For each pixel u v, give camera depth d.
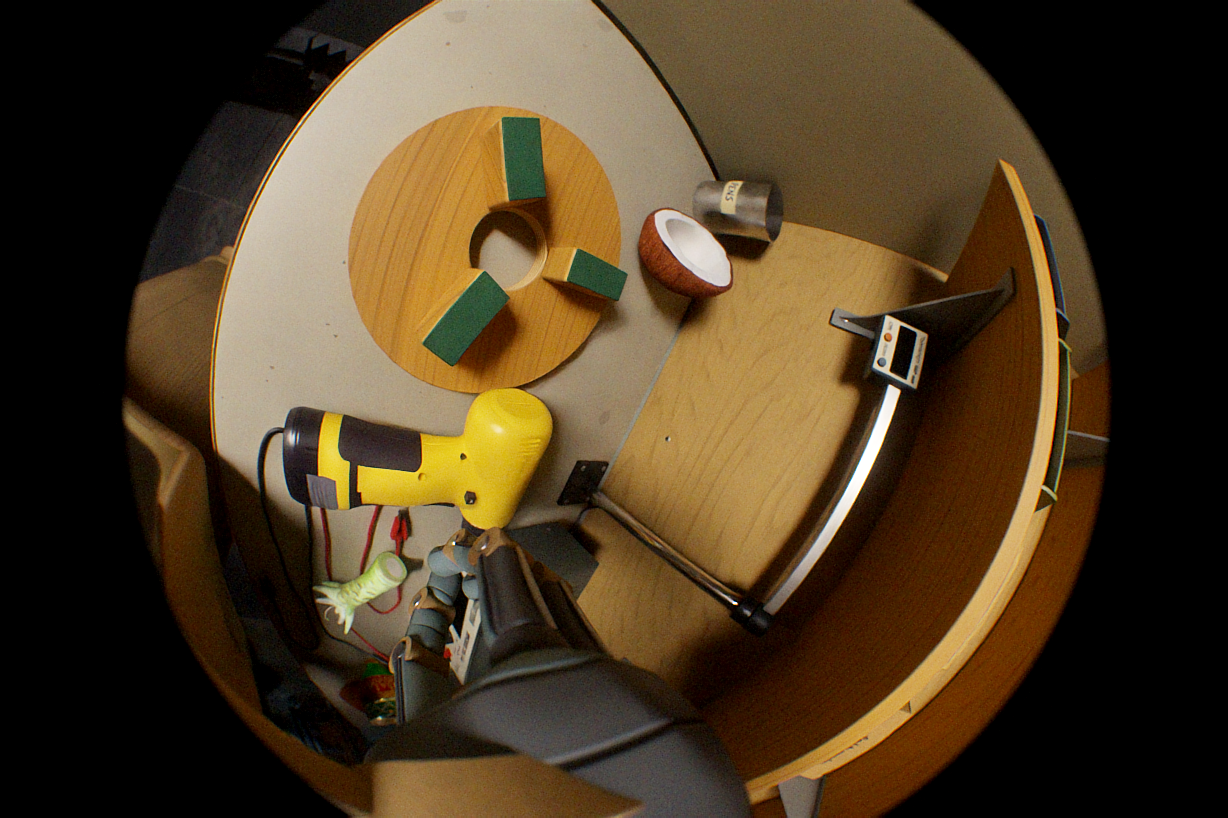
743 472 0.305
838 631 0.132
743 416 0.319
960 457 0.093
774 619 0.193
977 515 0.054
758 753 0.068
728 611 0.268
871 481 0.215
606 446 0.383
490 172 0.122
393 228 0.109
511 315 0.194
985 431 0.070
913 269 0.202
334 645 0.138
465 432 0.172
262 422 0.085
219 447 0.052
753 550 0.275
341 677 0.138
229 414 0.060
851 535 0.214
